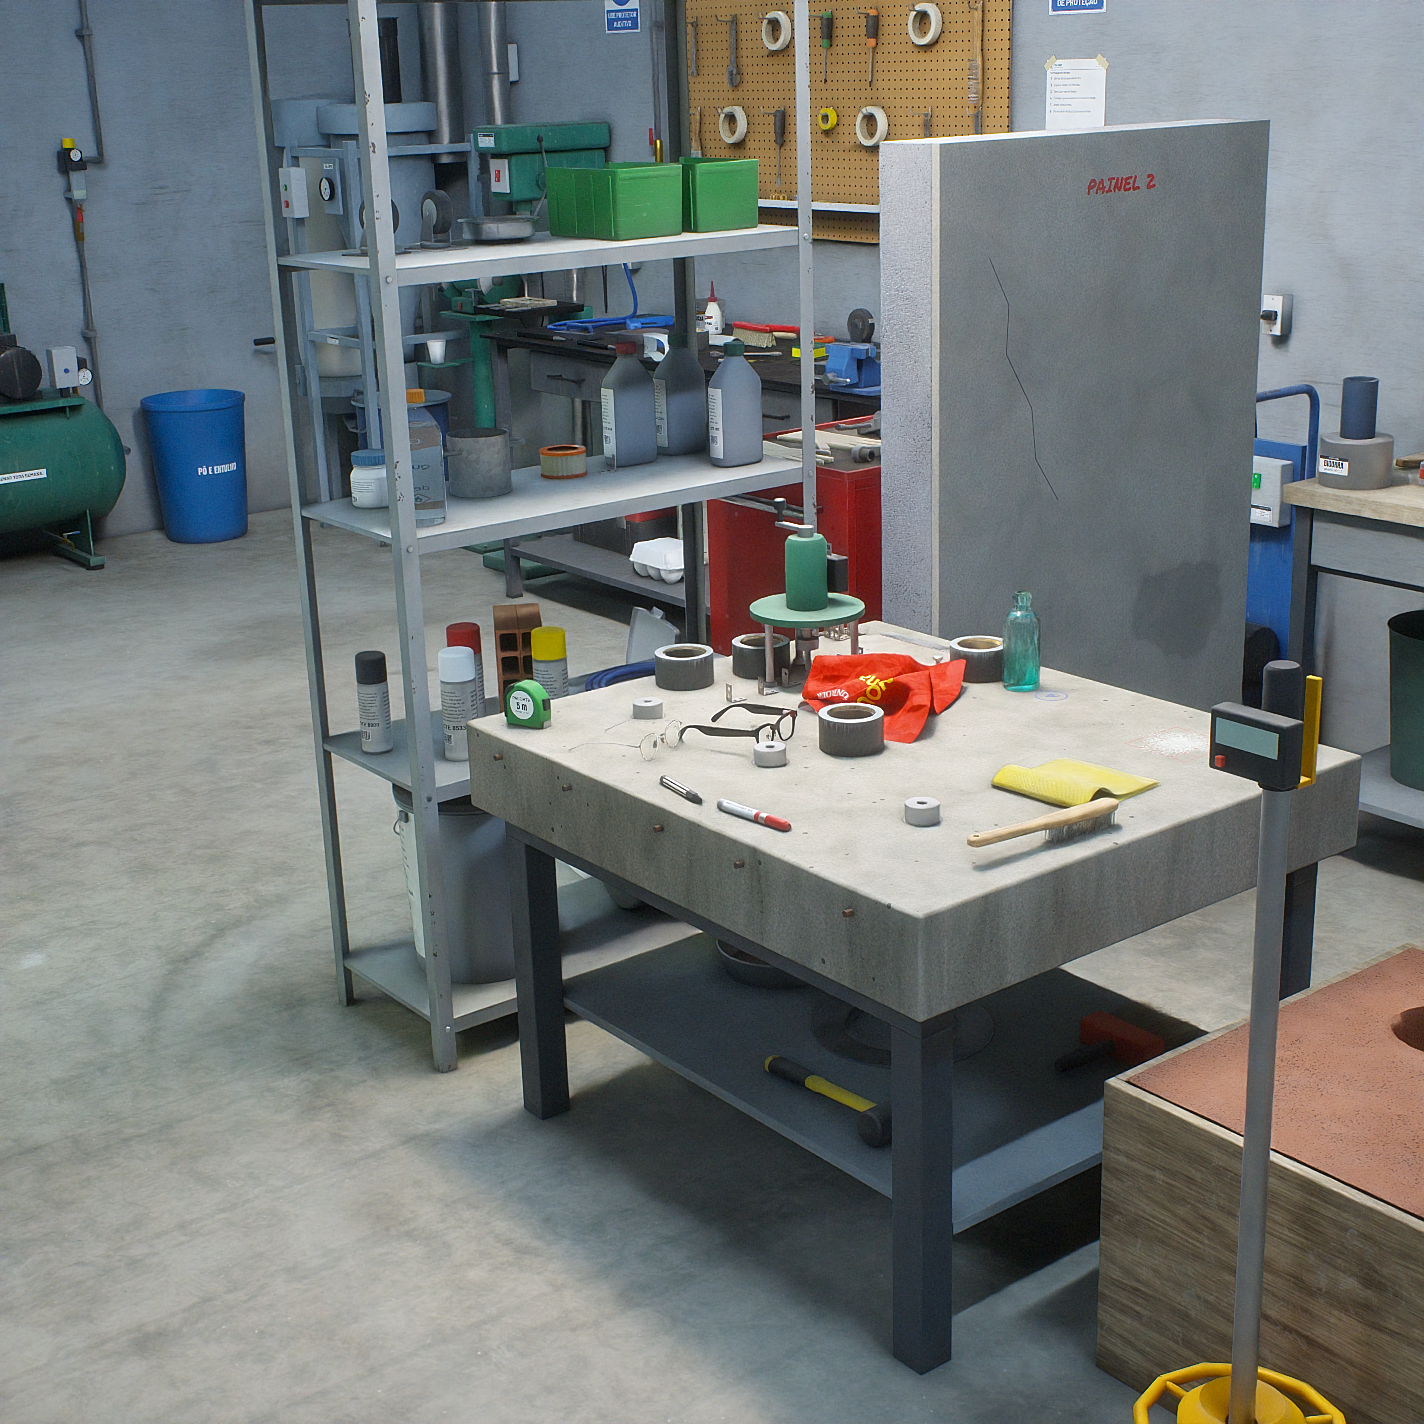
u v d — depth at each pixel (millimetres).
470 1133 3585
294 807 5189
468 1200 3375
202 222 8209
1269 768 2151
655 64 6880
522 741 3337
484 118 7553
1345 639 5232
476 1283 3146
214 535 8103
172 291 8197
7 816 5194
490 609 6993
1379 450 4311
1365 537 4305
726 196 3851
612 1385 2894
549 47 7415
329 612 7024
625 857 3141
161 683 6276
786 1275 3139
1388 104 4817
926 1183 2803
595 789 3168
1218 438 4313
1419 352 4891
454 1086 3752
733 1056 3352
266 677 6301
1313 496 4360
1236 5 5088
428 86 7738
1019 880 2721
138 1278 3188
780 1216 3298
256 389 8509
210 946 4385
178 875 4777
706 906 2994
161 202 8089
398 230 7777
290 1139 3586
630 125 7134
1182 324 4163
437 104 7747
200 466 7993
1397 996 2966
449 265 3436
